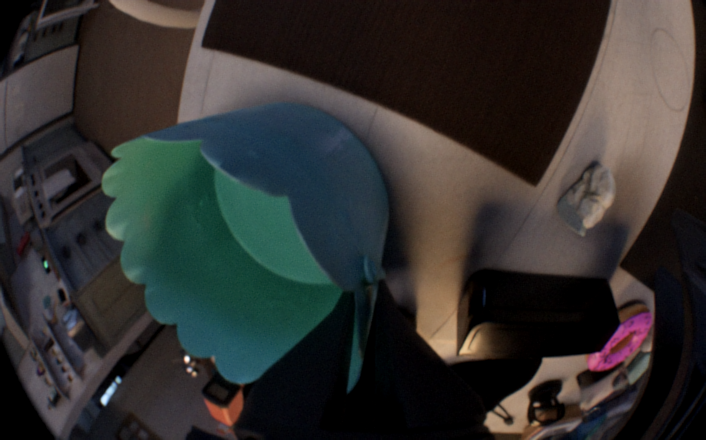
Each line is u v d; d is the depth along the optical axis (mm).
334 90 184
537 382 268
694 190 115
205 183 228
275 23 168
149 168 148
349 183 137
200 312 196
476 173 185
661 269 95
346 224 114
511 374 231
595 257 183
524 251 199
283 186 92
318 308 229
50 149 1044
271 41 175
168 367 1860
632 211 157
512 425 339
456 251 214
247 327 209
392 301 104
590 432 270
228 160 83
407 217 212
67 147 1223
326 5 156
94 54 1098
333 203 112
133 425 1036
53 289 678
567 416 263
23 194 678
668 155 123
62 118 1326
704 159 96
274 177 92
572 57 130
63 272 621
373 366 181
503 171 180
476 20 140
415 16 149
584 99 141
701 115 82
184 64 994
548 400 252
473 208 196
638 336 167
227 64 191
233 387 241
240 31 175
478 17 139
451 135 177
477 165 183
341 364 73
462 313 211
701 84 66
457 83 162
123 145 93
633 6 84
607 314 153
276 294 247
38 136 955
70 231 829
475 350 186
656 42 88
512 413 316
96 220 995
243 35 176
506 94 156
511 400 296
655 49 92
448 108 170
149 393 1481
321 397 56
